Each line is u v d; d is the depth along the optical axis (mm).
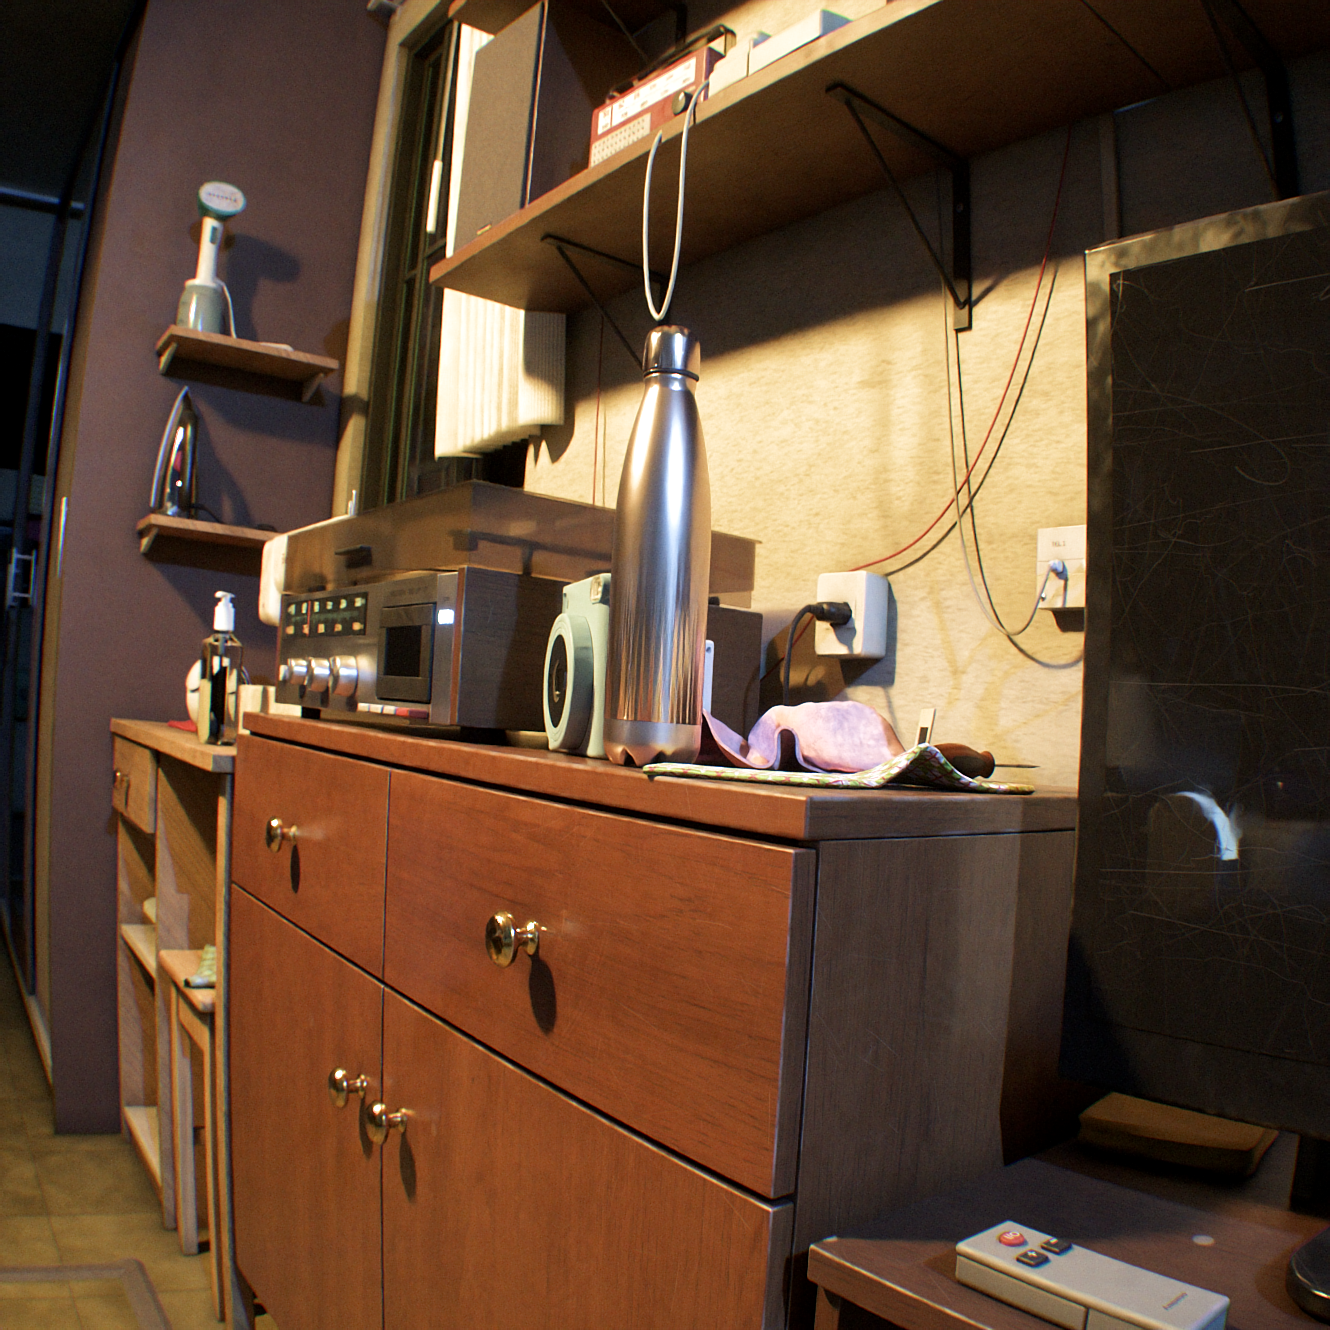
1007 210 1069
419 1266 901
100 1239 1630
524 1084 777
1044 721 1004
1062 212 1015
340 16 2440
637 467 783
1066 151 1000
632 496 781
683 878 653
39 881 2492
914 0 862
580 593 935
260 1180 1263
